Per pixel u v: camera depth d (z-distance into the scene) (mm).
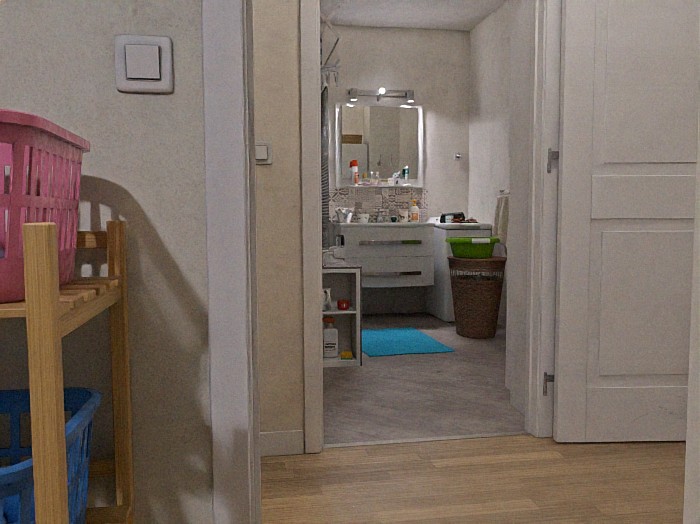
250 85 977
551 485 1993
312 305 2229
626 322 2319
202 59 913
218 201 929
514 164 2746
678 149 2274
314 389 2254
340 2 4734
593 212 2283
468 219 5309
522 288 2689
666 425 2352
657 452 2265
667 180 2280
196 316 948
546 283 2372
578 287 2303
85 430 792
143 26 904
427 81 5448
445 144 5518
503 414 2707
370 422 2611
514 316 2774
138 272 929
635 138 2267
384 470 2117
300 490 1966
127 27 901
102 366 931
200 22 917
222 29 911
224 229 933
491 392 3045
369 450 2299
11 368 910
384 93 5374
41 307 555
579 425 2343
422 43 5416
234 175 930
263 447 2239
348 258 4965
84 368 927
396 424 2585
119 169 914
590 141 2262
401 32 5378
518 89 2693
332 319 3660
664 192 2283
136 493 953
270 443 2242
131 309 931
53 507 570
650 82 2253
